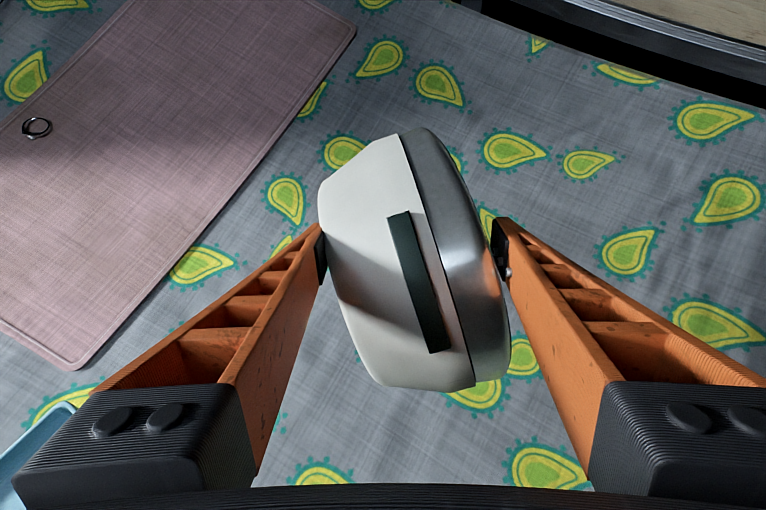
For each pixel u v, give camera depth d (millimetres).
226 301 89
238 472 67
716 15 439
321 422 343
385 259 116
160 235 390
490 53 432
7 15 462
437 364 123
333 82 432
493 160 400
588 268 368
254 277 98
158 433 58
